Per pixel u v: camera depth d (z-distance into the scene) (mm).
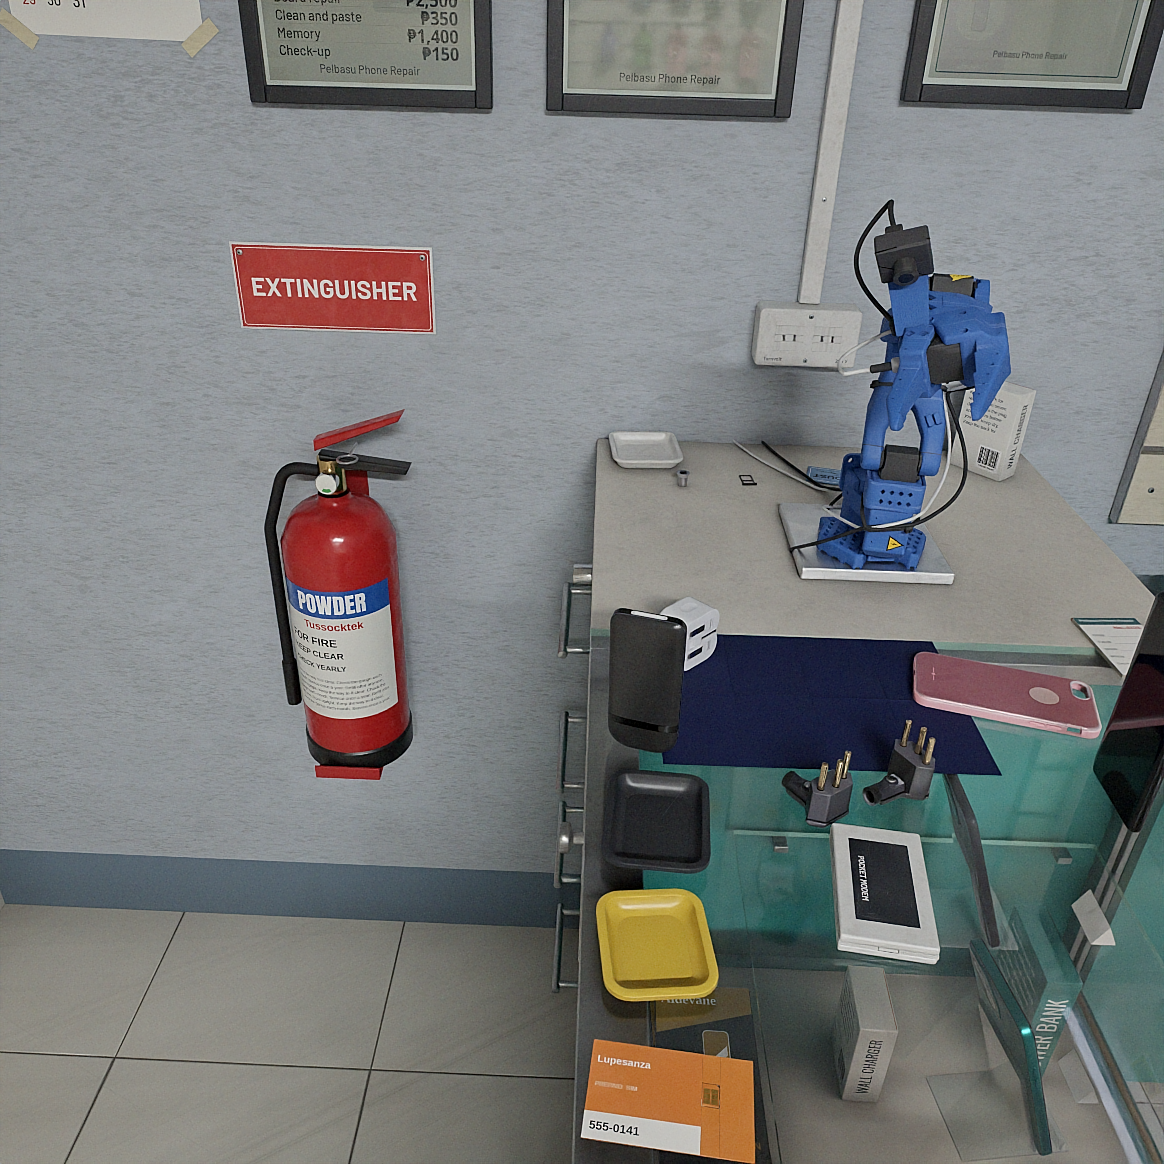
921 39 1029
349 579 1212
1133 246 1143
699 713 777
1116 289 1168
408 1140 1419
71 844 1690
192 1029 1564
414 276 1184
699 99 1064
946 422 912
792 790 690
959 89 1051
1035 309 1183
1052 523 1092
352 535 1199
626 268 1174
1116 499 1298
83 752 1584
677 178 1122
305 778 1597
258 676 1496
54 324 1230
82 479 1338
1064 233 1138
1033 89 1049
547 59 1050
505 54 1064
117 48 1073
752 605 923
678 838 655
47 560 1404
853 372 705
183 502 1351
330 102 1077
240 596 1425
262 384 1262
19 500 1357
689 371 1235
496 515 1345
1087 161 1099
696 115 1088
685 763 724
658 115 1090
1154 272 1157
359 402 1270
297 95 1075
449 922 1758
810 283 1160
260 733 1552
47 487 1346
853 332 1168
